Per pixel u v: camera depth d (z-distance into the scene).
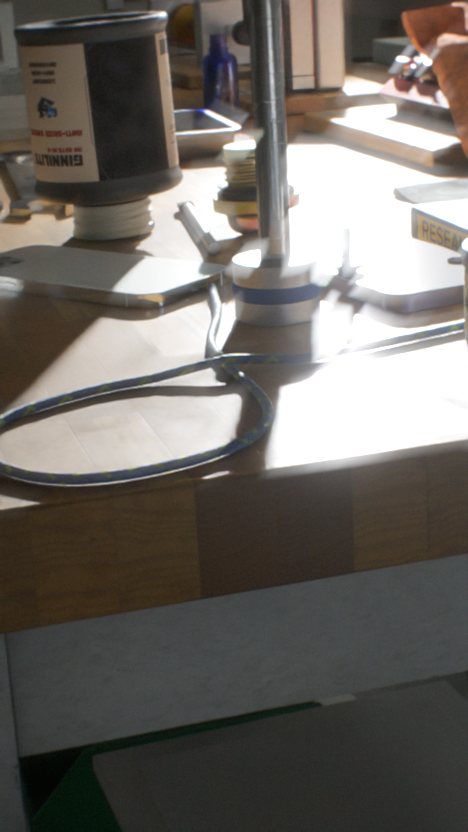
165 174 0.900
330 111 1.318
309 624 0.592
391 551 0.547
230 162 0.896
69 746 0.578
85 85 0.866
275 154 0.694
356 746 1.183
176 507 0.518
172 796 1.129
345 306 0.734
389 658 0.607
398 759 1.162
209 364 0.630
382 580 0.596
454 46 1.154
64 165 0.885
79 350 0.684
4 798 0.565
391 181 1.061
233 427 0.570
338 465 0.531
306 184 1.068
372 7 2.059
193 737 1.215
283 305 0.702
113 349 0.682
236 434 0.562
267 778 1.146
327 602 0.592
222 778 1.149
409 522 0.546
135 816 1.112
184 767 1.167
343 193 1.026
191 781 1.147
